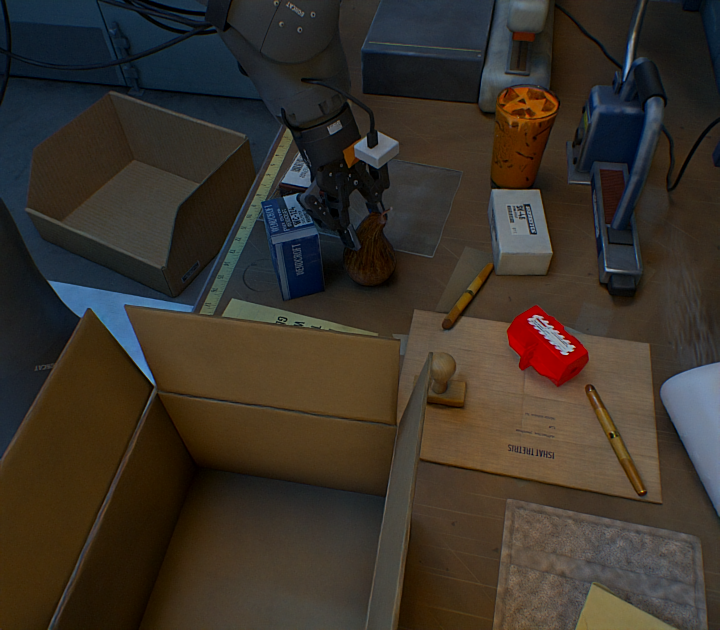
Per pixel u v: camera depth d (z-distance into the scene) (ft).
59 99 9.072
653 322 2.669
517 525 2.142
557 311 2.723
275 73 2.128
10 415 2.750
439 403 2.418
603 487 2.210
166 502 2.078
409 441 1.477
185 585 2.059
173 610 2.013
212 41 8.266
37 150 6.800
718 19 3.987
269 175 3.354
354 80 3.895
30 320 2.515
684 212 3.074
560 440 2.326
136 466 1.831
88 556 1.624
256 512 2.203
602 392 2.446
